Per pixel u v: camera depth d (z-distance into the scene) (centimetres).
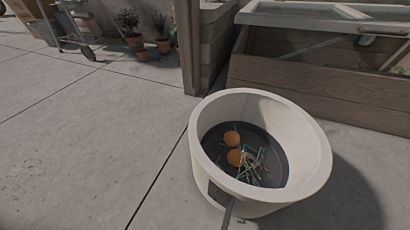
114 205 50.8
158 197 52.3
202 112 48.4
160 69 119.1
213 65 91.8
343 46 91.9
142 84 104.0
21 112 85.6
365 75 57.2
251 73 75.2
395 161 60.1
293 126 48.3
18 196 53.5
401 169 57.7
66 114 83.7
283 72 68.6
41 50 153.1
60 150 66.9
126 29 161.6
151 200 51.7
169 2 124.3
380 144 65.9
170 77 110.0
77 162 62.5
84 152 65.9
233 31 120.6
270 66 69.0
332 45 93.7
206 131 61.4
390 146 65.0
